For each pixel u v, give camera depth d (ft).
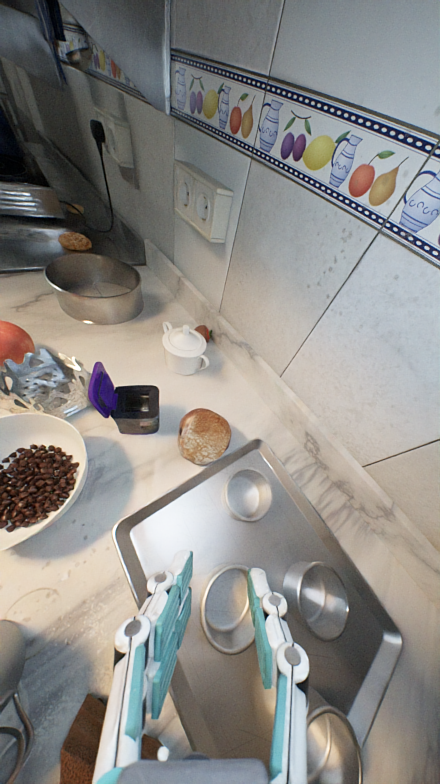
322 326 1.101
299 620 0.869
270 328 1.392
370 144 0.679
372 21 0.554
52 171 3.087
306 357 1.263
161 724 0.681
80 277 1.767
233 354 1.681
